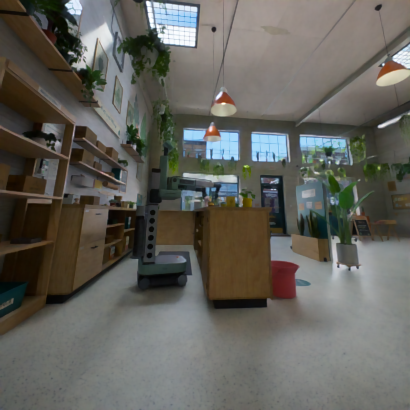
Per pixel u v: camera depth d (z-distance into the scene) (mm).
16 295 1537
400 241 7088
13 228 1900
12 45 1838
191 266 3275
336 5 4483
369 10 4579
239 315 1723
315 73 6644
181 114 9535
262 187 9465
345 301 2042
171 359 1192
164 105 3639
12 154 1886
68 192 2816
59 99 2537
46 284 1834
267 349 1295
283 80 7019
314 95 7865
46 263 1869
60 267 1917
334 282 2617
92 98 2909
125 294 2118
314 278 2767
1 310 1418
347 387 1019
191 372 1097
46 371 1087
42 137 1833
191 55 5978
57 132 2518
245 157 9427
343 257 3275
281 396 962
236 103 8534
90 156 3008
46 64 2248
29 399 924
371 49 5649
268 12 4665
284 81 7071
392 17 4730
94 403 910
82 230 2043
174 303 1928
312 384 1034
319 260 3795
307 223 4548
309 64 6251
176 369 1117
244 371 1111
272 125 9930
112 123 4246
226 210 2000
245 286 1871
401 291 2343
